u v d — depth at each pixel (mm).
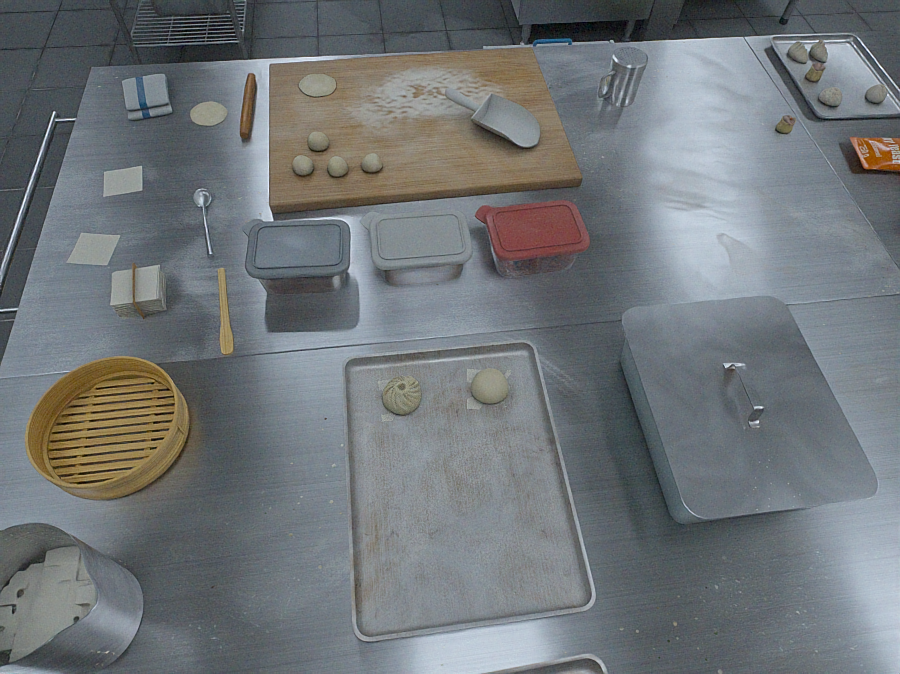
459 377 968
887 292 1096
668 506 858
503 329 1025
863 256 1141
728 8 3101
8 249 1101
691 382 862
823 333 1042
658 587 810
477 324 1028
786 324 923
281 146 1212
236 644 757
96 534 822
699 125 1332
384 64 1370
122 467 859
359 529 833
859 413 961
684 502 768
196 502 850
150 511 841
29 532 679
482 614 781
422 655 757
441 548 824
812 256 1137
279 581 798
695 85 1410
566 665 748
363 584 795
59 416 898
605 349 1010
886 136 1333
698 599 803
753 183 1238
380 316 1030
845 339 1037
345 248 1006
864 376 999
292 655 752
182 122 1280
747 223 1177
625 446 917
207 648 753
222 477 871
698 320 921
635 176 1238
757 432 824
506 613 781
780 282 1100
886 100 1398
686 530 852
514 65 1384
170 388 923
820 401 853
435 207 1170
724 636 780
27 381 942
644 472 896
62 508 839
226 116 1295
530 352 988
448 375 969
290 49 2784
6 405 919
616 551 833
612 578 814
